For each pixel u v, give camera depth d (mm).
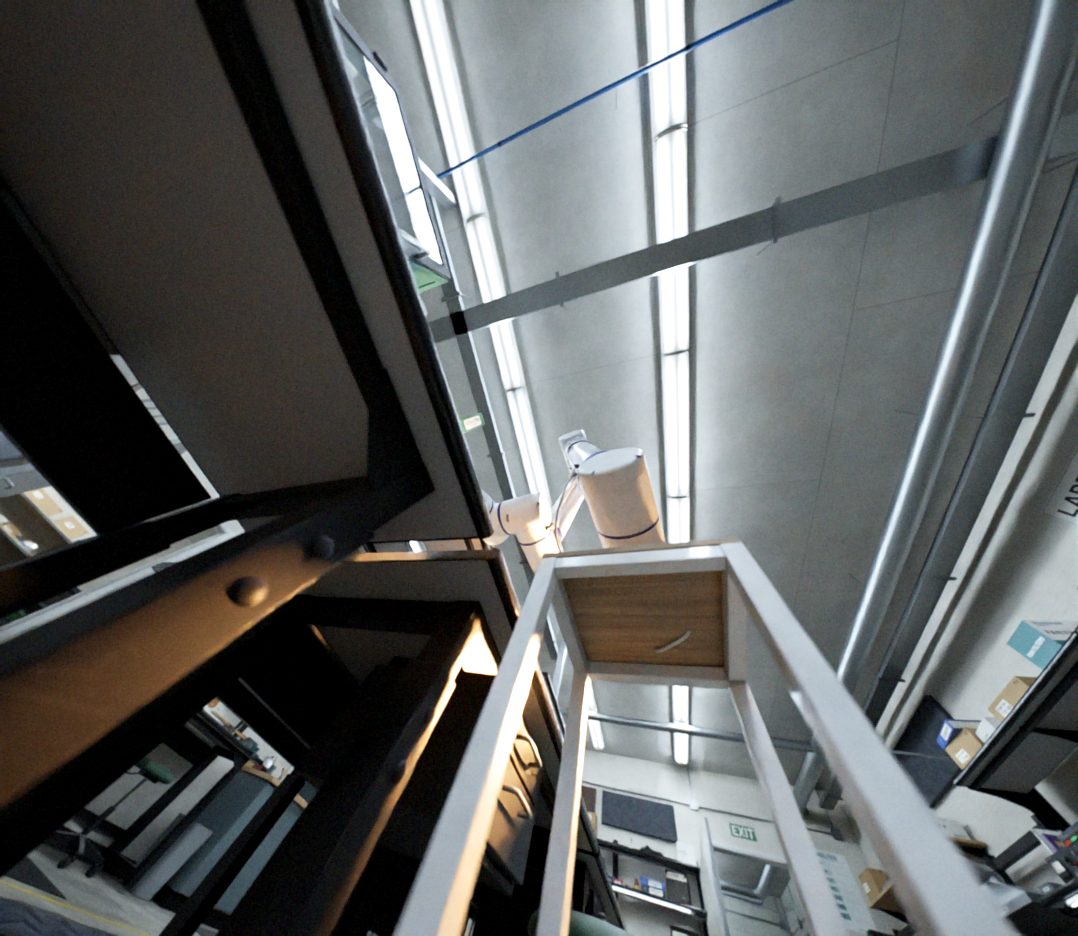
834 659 2903
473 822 213
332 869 259
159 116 325
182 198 362
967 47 1248
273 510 508
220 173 338
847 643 2453
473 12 1577
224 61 259
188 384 509
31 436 395
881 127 1415
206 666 541
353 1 1666
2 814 348
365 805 296
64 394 424
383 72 574
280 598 244
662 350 2059
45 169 391
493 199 1939
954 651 2204
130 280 440
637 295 1983
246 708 766
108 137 350
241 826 2609
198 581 198
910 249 1574
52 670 142
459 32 1625
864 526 2276
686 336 1969
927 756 2261
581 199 1830
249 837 1001
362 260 343
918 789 2534
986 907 129
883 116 1398
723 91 1492
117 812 2290
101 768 409
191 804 2691
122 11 288
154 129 333
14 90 352
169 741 2535
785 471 2244
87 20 299
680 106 1511
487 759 249
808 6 1309
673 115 1527
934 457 1671
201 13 247
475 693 602
